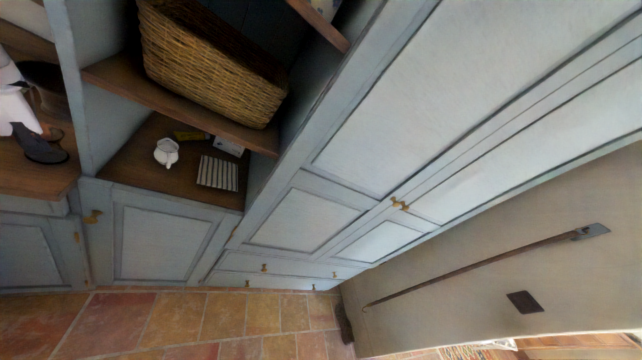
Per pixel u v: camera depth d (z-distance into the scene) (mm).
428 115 519
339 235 945
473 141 608
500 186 829
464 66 440
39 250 671
